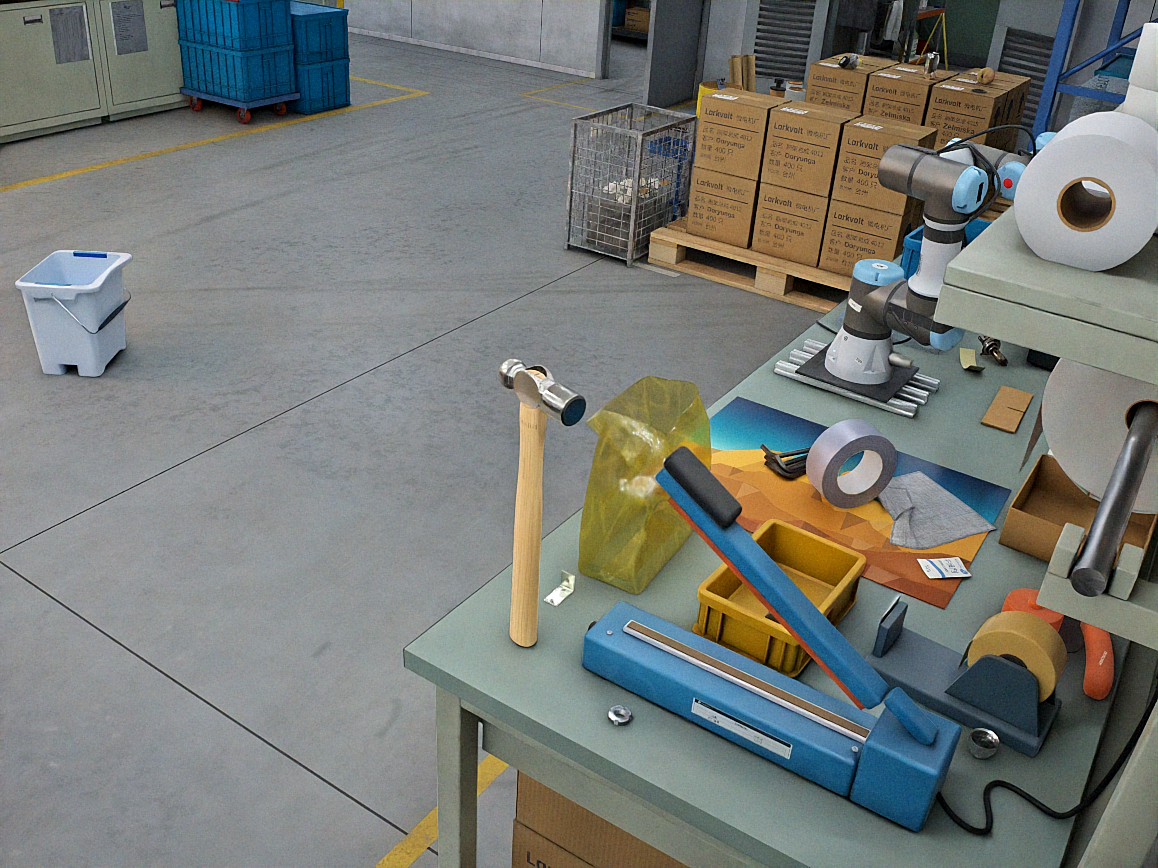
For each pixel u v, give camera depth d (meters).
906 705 1.051
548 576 1.404
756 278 4.482
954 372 2.051
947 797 1.111
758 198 4.439
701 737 1.167
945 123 5.033
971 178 1.626
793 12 7.123
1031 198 0.751
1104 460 1.031
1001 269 0.737
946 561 1.476
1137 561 0.761
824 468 1.537
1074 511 1.626
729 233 4.580
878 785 1.061
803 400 1.902
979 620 1.379
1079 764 1.162
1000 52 6.522
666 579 1.415
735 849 1.103
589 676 1.241
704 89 5.200
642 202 4.712
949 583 1.443
